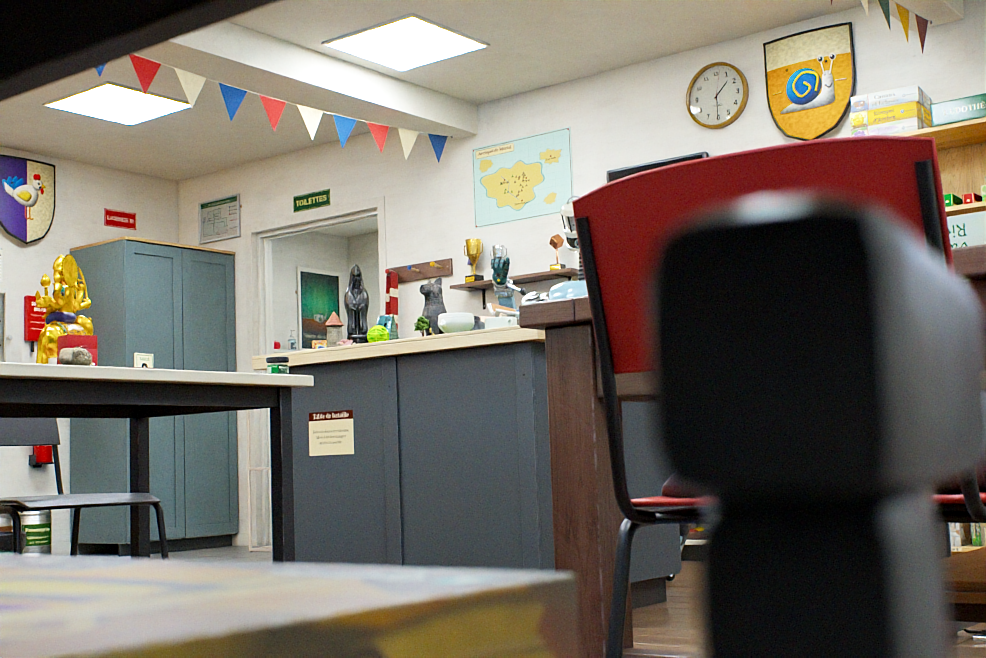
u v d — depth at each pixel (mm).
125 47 575
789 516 120
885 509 118
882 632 115
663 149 6557
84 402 2703
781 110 6111
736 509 121
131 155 8220
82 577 376
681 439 118
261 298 8448
